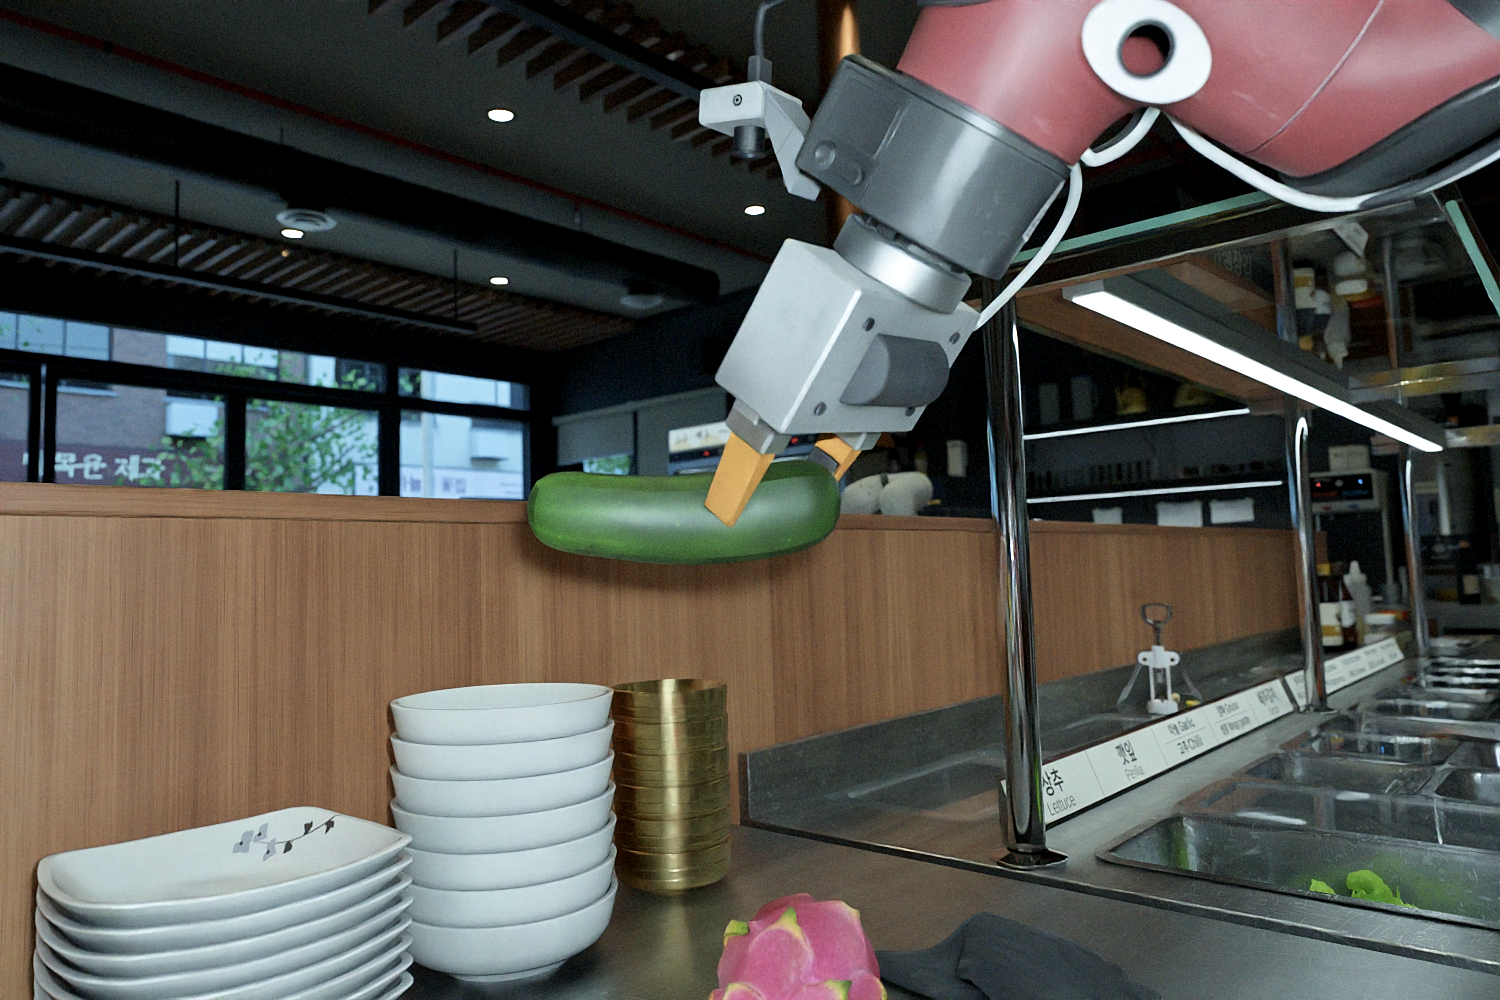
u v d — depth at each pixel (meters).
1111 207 4.857
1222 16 0.347
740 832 0.880
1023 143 0.375
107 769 0.566
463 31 3.117
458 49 3.420
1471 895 0.737
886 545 1.163
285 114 3.852
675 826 0.703
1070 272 0.760
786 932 0.428
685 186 4.692
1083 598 1.552
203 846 0.527
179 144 3.571
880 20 3.320
